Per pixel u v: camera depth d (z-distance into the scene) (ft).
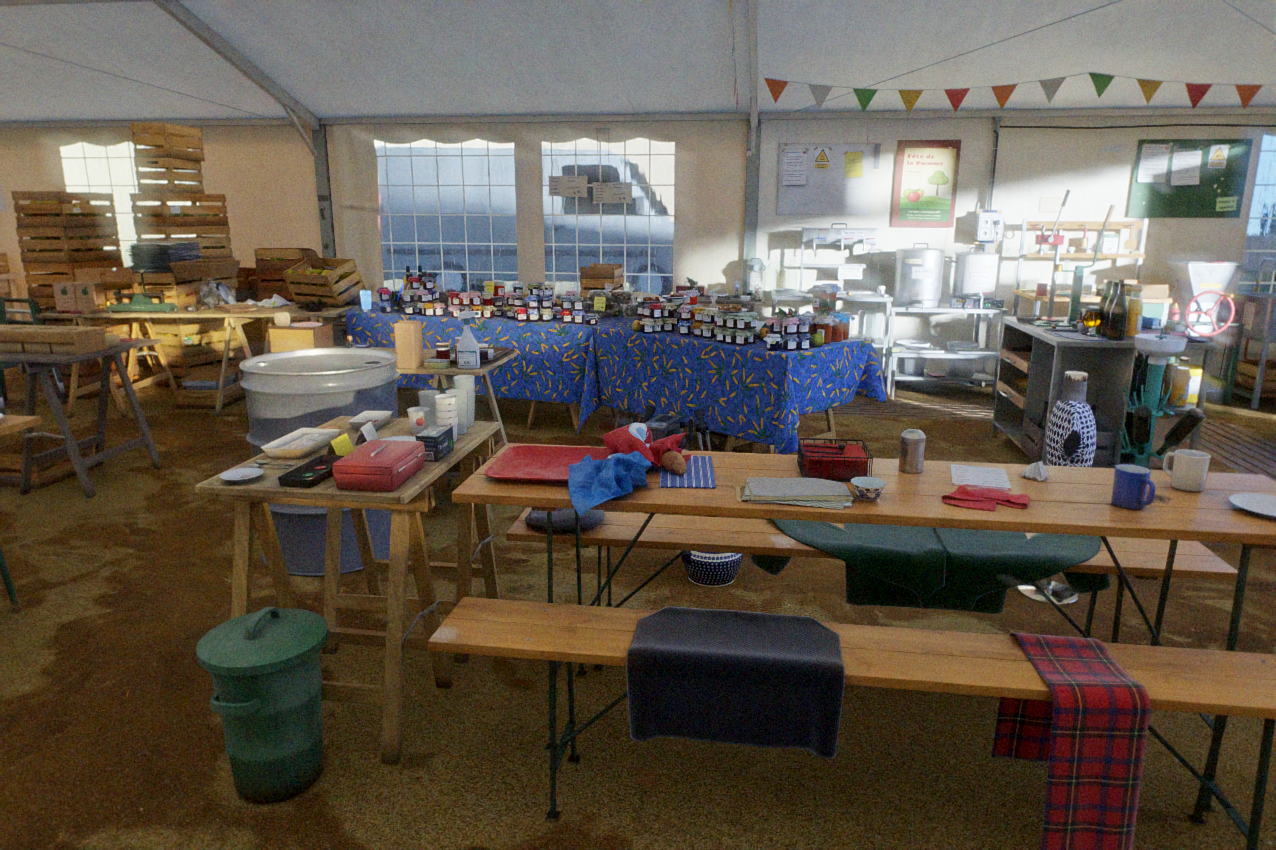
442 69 22.010
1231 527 6.505
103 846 6.667
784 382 14.409
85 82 23.793
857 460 7.545
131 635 9.974
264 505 8.107
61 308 20.433
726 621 7.010
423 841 6.733
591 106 23.896
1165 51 19.479
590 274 23.860
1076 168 23.140
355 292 21.724
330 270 21.903
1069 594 11.080
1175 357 15.303
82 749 7.864
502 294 20.678
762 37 19.877
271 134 26.044
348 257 26.543
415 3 19.040
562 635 6.837
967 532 9.002
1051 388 15.157
